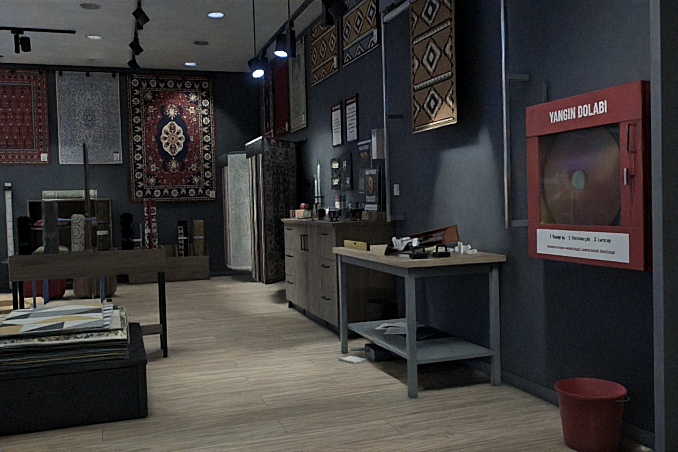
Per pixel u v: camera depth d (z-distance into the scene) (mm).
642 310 2691
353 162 5891
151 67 8972
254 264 7282
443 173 4281
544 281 3305
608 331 2884
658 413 1959
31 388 3057
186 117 9197
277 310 6319
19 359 3064
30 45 6867
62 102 8659
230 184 8563
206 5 6233
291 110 7778
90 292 6501
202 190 9293
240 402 3444
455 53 3777
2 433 3020
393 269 3611
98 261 4334
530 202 2986
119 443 2899
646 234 2360
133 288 8305
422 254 3481
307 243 5640
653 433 2654
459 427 2980
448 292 4277
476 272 3558
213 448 2809
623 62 2740
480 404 3300
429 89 4097
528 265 3430
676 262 1880
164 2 6104
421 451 2711
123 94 8931
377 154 5151
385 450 2733
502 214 3643
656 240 1941
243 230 8494
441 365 4084
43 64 8589
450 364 4103
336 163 6294
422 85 4188
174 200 9166
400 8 4467
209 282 8710
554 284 3230
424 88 4163
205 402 3462
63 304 5980
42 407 3074
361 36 5536
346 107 5982
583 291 3030
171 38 7435
